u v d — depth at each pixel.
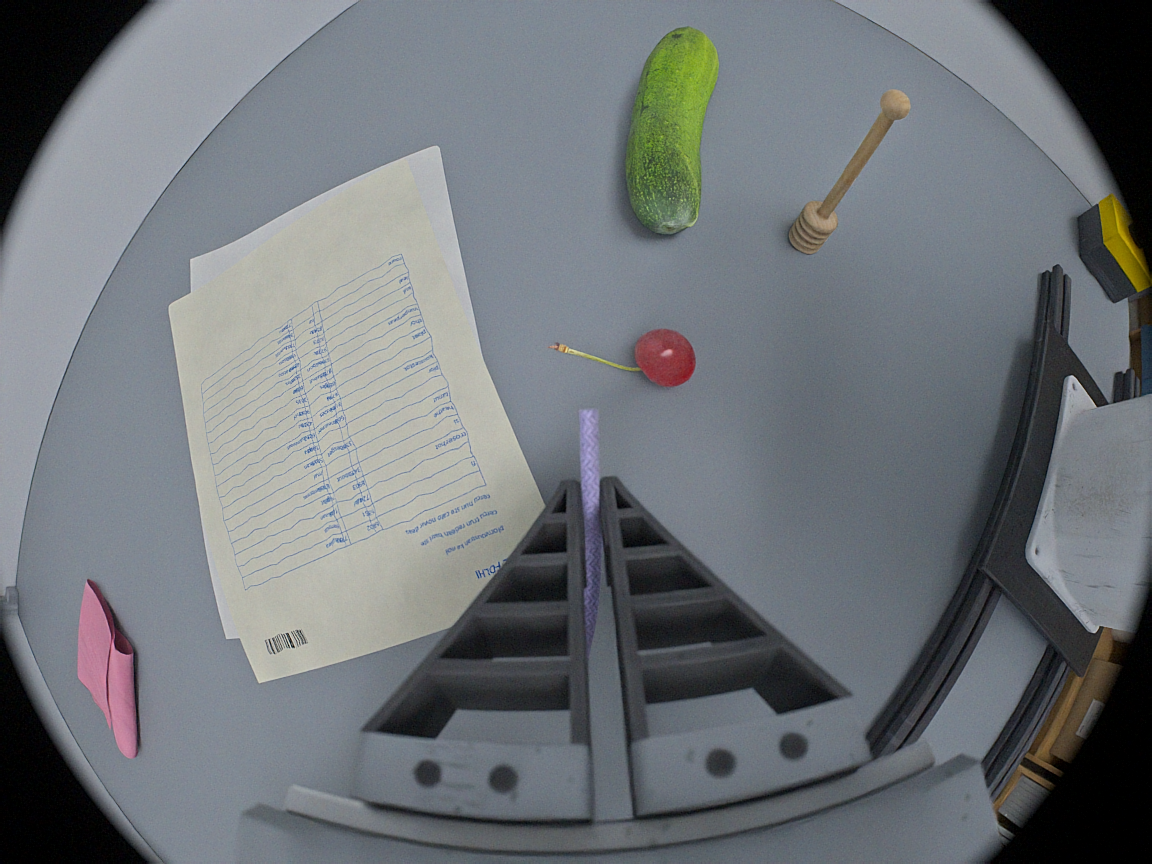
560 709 0.077
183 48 0.185
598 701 0.178
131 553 0.212
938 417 0.183
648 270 0.208
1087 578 0.110
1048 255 0.188
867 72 0.224
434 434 0.202
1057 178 0.197
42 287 0.191
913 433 0.183
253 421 0.213
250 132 0.264
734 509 0.187
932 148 0.209
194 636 0.199
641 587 0.094
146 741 0.188
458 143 0.232
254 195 0.246
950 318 0.190
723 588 0.078
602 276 0.209
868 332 0.193
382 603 0.192
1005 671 0.153
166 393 0.227
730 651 0.066
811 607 0.176
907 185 0.205
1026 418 0.169
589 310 0.207
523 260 0.214
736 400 0.194
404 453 0.202
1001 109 0.209
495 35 0.252
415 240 0.221
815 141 0.214
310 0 0.250
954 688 0.157
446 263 0.217
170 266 0.248
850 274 0.199
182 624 0.201
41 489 0.237
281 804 0.177
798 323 0.197
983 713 0.150
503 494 0.196
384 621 0.191
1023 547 0.142
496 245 0.217
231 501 0.207
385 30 0.270
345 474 0.203
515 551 0.092
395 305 0.215
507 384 0.204
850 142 0.213
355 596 0.194
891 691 0.163
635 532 0.102
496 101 0.237
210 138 0.274
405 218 0.224
